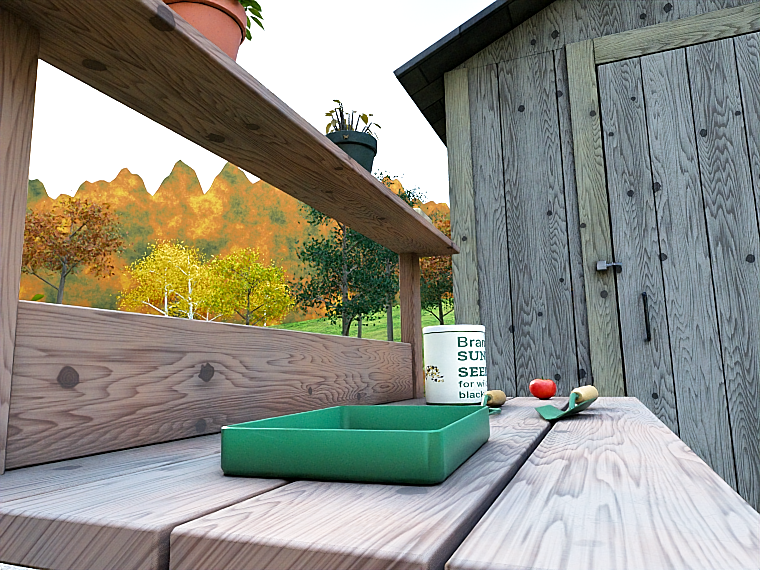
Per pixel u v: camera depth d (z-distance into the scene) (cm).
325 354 96.1
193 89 59.1
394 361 127.8
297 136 71.5
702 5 177.4
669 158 173.0
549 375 179.7
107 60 53.3
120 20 47.3
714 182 167.3
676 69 175.9
